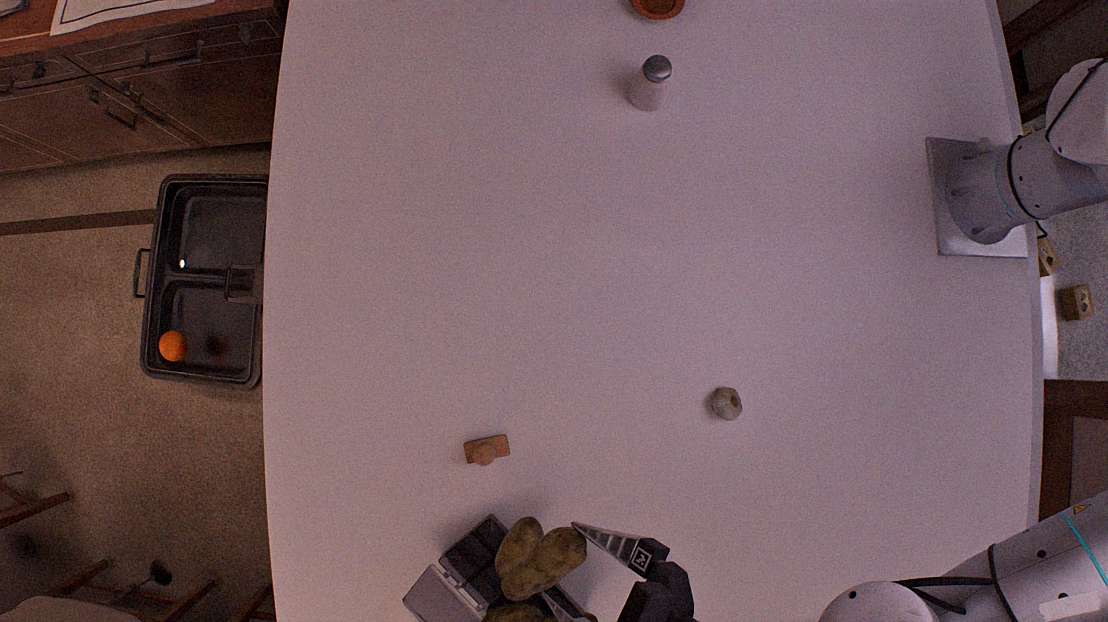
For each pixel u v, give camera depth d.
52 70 1.107
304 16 0.973
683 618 0.549
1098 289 1.828
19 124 1.368
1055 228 1.843
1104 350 1.813
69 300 1.845
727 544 0.916
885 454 0.922
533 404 0.931
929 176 0.950
